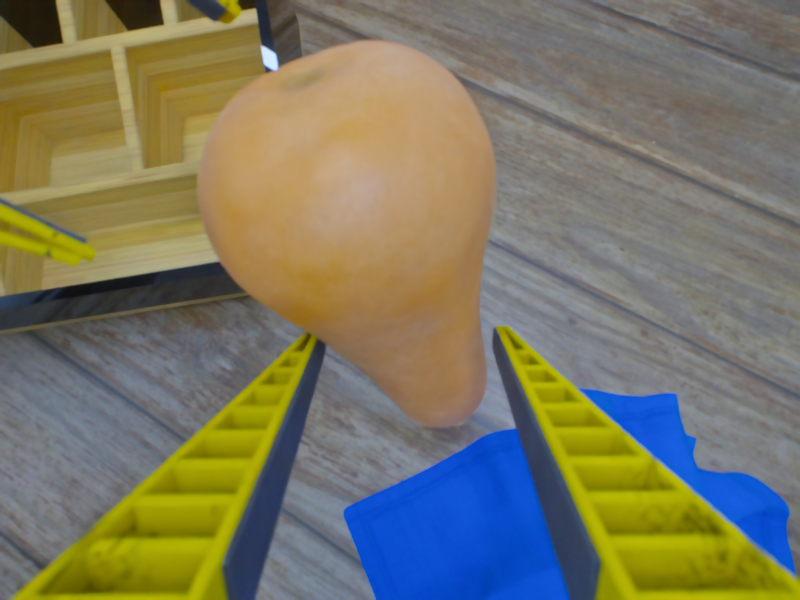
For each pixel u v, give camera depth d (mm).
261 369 289
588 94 319
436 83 101
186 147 318
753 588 71
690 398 265
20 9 299
